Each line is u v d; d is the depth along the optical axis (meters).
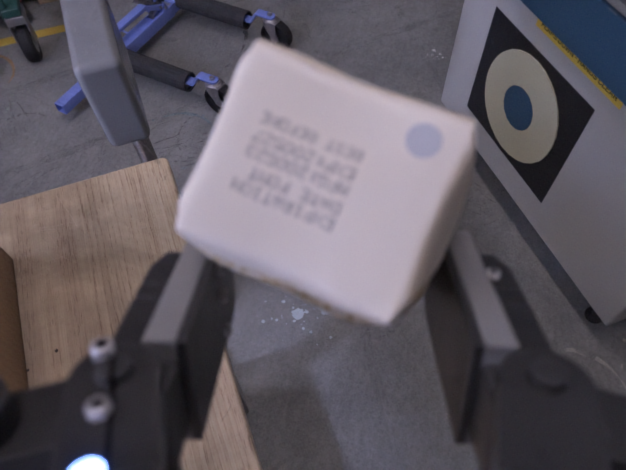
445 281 0.097
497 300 0.087
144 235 0.570
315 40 2.115
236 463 0.444
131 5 2.260
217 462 0.445
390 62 2.037
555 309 1.467
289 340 1.429
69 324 0.515
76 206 0.592
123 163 1.779
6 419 0.067
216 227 0.080
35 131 1.866
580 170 1.235
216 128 0.082
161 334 0.080
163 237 0.568
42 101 1.948
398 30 2.142
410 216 0.077
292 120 0.080
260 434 1.298
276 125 0.080
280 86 0.081
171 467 0.079
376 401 1.337
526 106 1.339
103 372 0.070
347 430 1.300
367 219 0.078
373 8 2.224
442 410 1.323
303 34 2.137
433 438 1.287
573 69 1.155
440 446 1.277
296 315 1.468
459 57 1.577
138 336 0.085
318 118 0.080
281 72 0.081
